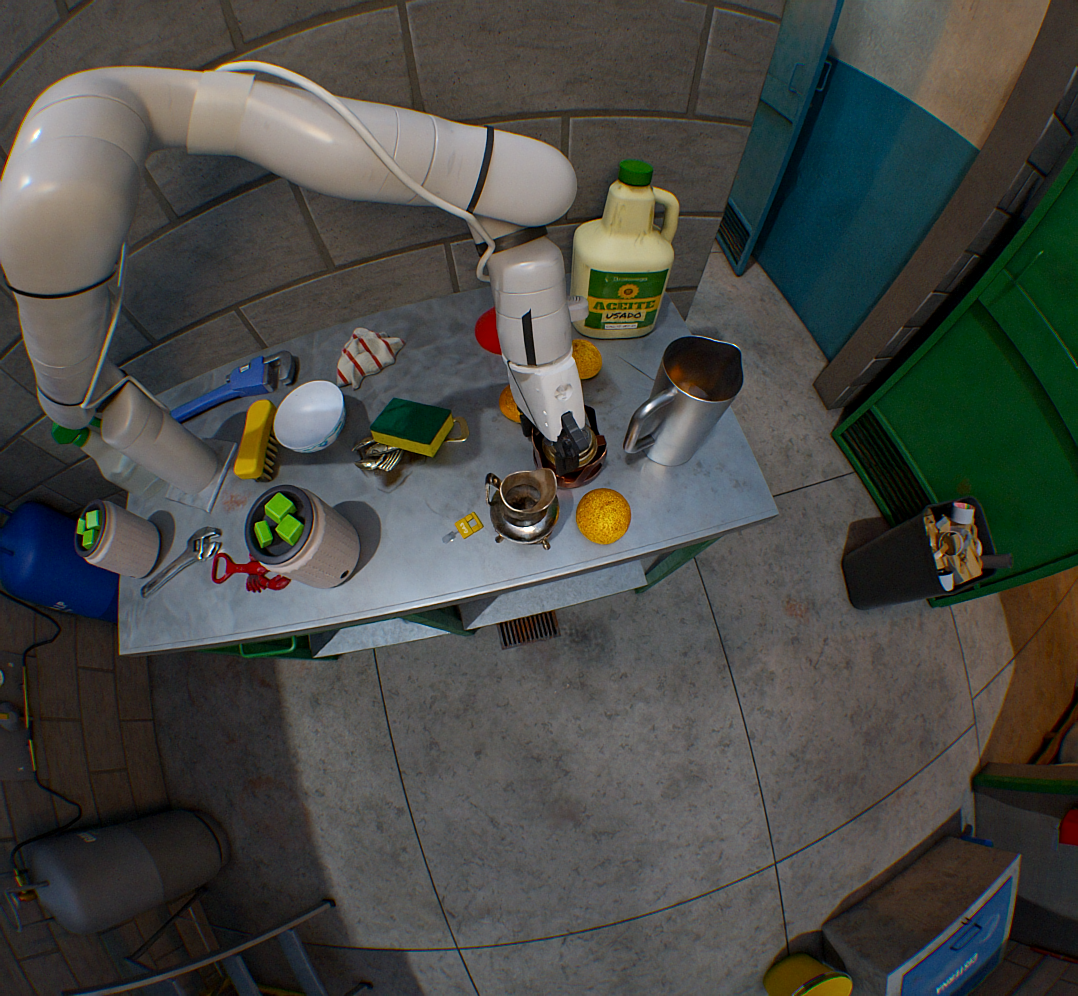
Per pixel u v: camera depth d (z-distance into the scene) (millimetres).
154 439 442
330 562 464
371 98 356
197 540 535
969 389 904
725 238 2140
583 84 400
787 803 1085
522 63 359
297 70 282
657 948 890
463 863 1042
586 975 851
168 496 565
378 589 524
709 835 1064
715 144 508
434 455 596
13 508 685
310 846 1029
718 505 565
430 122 195
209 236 441
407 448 572
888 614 1321
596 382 642
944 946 403
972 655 1216
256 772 1121
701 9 285
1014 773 795
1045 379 609
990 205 570
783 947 829
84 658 899
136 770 935
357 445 592
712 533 550
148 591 503
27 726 511
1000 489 890
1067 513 637
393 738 1204
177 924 654
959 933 409
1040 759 857
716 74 385
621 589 1215
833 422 1646
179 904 735
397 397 635
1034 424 700
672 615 1356
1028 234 472
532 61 358
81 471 736
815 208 1466
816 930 840
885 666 1244
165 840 720
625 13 298
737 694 1250
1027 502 790
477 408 625
